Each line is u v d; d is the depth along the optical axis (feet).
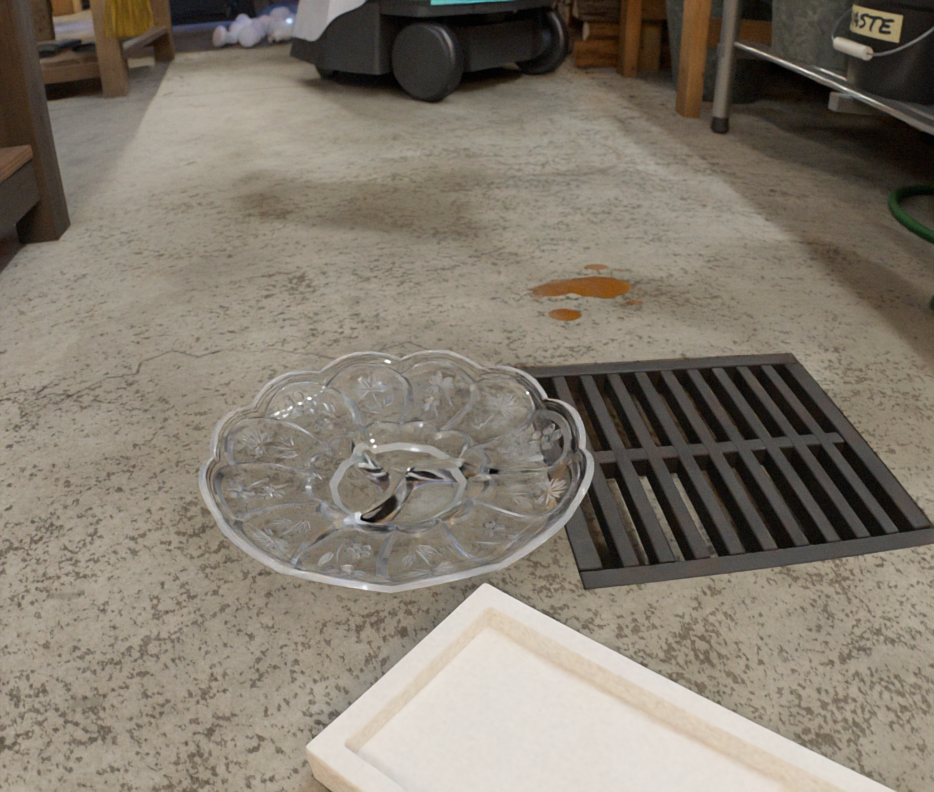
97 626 1.673
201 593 1.771
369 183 4.214
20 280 3.250
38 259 3.444
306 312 2.940
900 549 1.878
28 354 2.697
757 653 1.627
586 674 1.516
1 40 3.084
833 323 2.904
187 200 4.052
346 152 4.735
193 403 2.430
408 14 5.483
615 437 2.294
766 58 4.519
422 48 5.641
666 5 6.101
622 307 2.981
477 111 5.635
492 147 4.810
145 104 6.221
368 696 1.423
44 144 3.436
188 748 1.427
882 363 2.657
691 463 2.191
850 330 2.860
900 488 2.083
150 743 1.430
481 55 6.010
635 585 1.805
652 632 1.686
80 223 3.824
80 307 3.008
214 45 8.833
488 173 4.357
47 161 3.478
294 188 4.165
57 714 1.469
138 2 6.214
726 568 1.847
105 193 4.220
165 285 3.160
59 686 1.528
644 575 1.833
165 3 7.896
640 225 3.708
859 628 1.670
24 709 1.471
